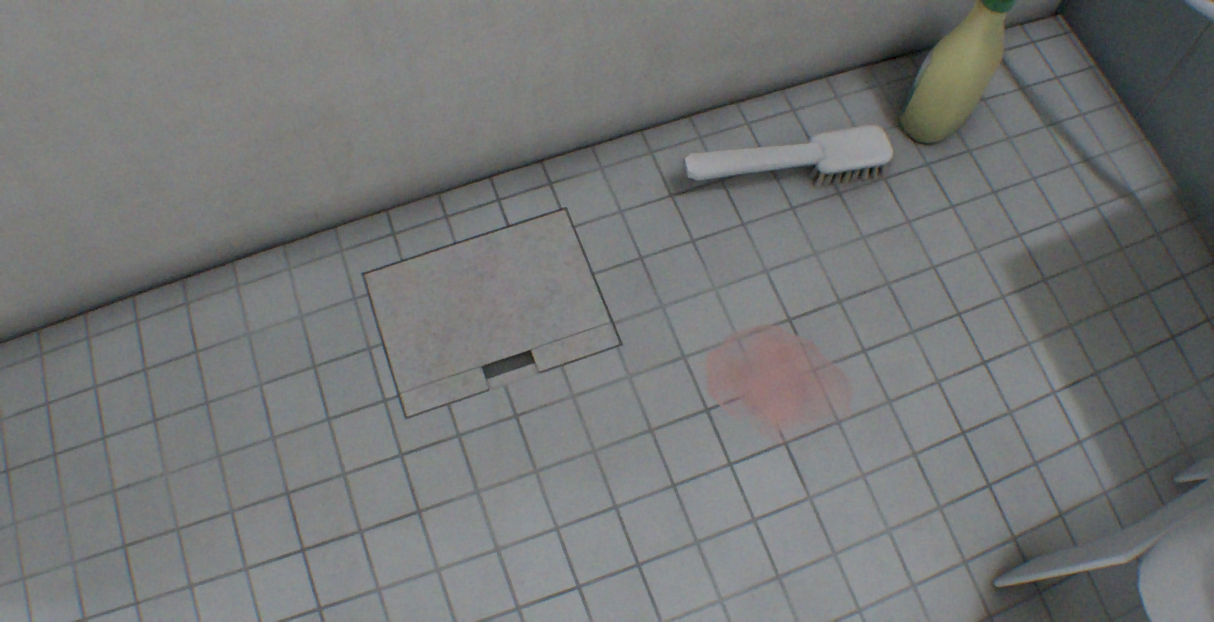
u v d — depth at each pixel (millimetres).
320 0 615
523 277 842
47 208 682
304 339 813
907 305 838
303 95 693
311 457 771
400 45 686
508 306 830
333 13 630
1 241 691
